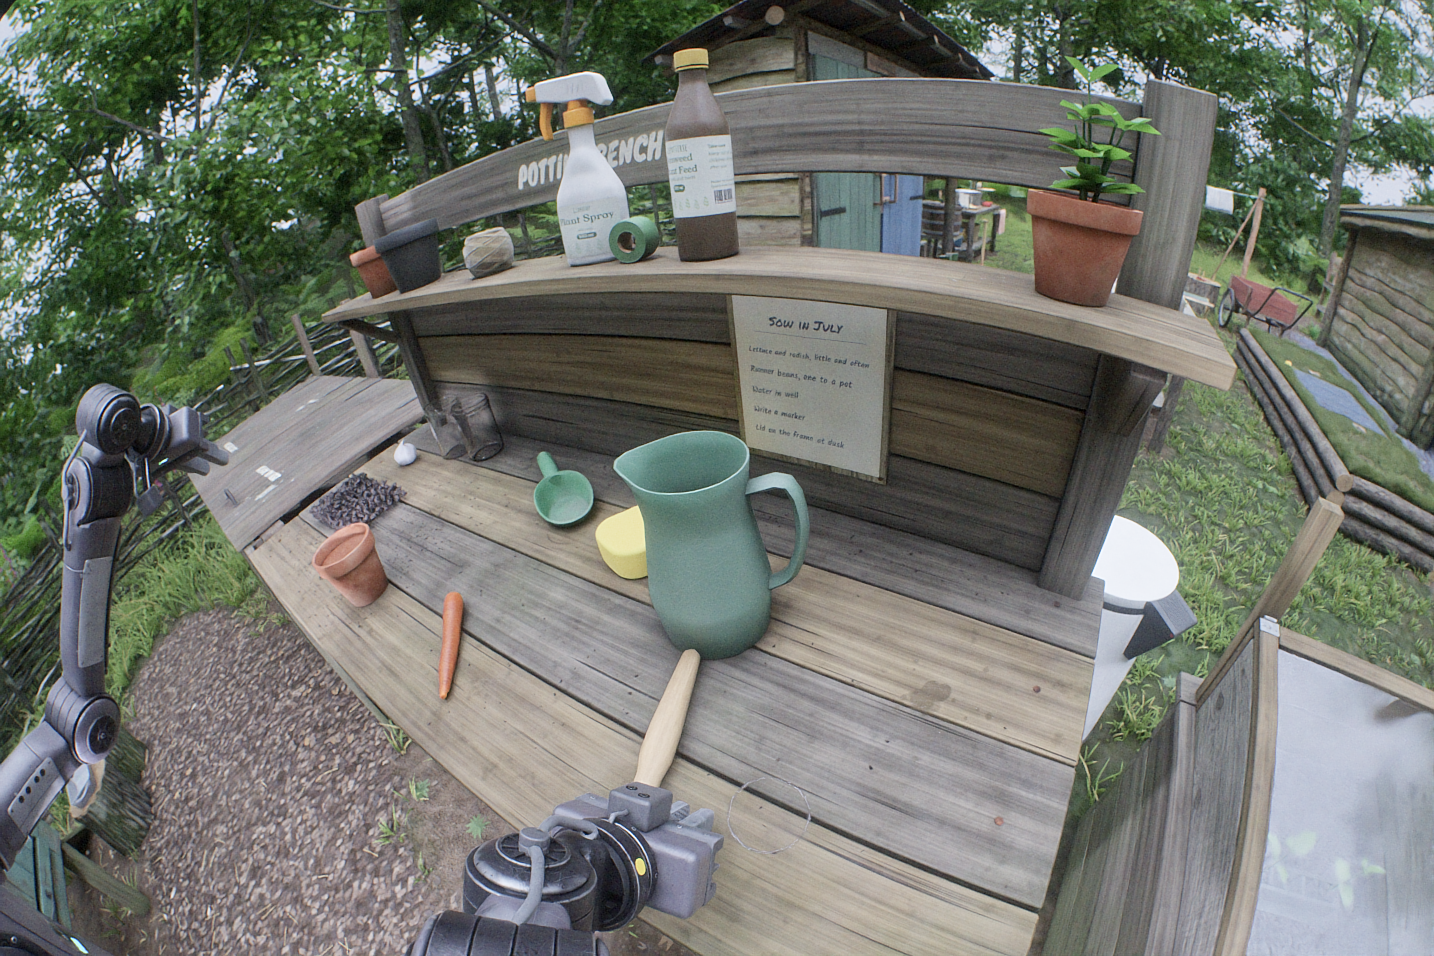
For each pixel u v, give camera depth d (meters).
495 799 0.476
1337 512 0.500
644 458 0.514
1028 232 9.016
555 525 0.769
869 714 0.538
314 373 1.990
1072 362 0.483
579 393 0.851
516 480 0.894
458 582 0.707
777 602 0.652
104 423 0.241
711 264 0.455
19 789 0.166
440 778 1.407
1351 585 1.786
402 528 0.820
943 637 0.604
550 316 0.761
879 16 1.972
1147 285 0.378
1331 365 3.152
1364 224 3.384
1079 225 0.297
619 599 0.667
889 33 2.286
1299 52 12.057
